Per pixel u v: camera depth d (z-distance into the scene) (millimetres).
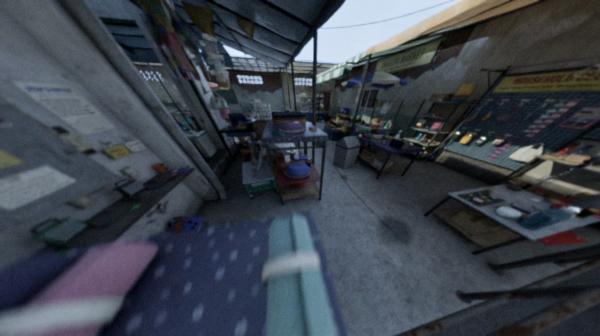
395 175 2686
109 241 696
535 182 1983
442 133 2834
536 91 1823
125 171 1027
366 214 1765
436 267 1215
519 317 941
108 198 930
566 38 1611
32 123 615
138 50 3604
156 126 1167
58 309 178
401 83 3170
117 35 3012
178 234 367
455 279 1135
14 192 547
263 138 1118
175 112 6605
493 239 1340
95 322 194
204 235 365
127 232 1000
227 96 6973
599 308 988
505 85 2056
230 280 276
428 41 2937
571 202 1372
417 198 2065
